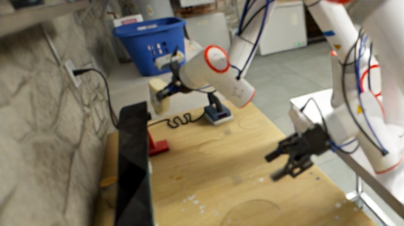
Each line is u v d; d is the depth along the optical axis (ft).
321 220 2.211
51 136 2.109
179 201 2.479
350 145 2.977
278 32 17.076
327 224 2.173
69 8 2.071
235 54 2.826
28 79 2.022
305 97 4.153
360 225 2.145
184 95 4.926
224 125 3.701
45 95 2.234
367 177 2.643
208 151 3.173
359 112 2.118
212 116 3.649
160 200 2.502
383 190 2.429
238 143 3.284
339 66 3.403
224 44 17.161
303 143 2.197
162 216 2.327
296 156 2.119
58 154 2.126
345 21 2.697
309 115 3.637
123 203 1.796
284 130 9.021
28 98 1.935
